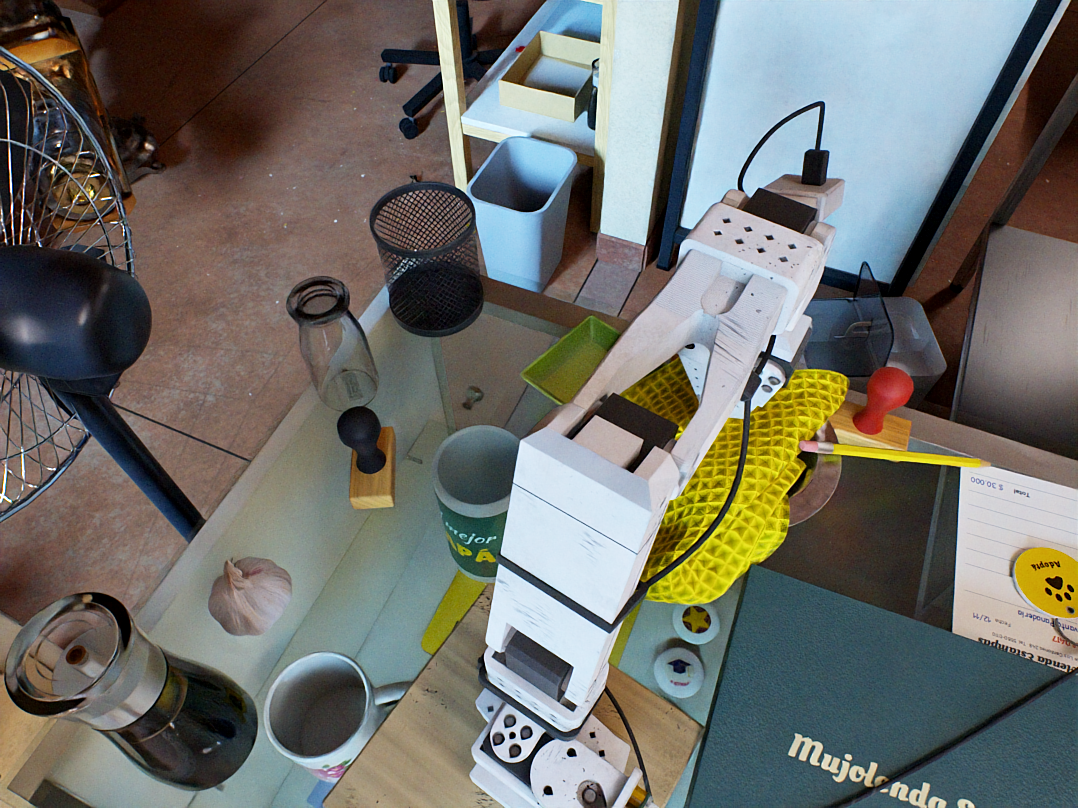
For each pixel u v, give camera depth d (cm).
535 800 37.3
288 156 231.8
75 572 155.4
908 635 46.6
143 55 266.5
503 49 242.9
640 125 167.6
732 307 31.9
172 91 253.3
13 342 57.2
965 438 58.4
